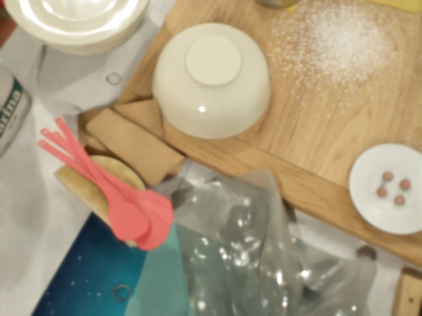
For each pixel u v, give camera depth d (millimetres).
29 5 590
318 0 685
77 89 661
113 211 526
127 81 666
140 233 511
